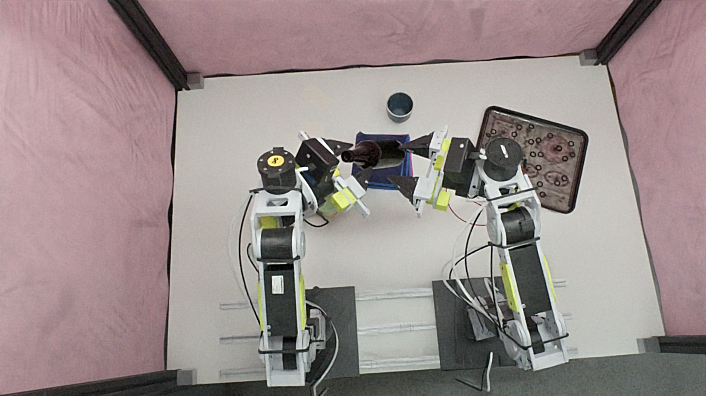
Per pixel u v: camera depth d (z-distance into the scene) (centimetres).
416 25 137.4
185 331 134.9
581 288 137.3
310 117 151.8
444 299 134.2
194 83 151.3
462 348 129.7
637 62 140.6
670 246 130.5
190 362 132.7
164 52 134.5
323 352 129.7
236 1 122.8
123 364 110.5
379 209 143.8
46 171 87.2
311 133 150.4
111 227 109.6
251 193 84.2
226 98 153.8
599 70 155.6
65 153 94.3
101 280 102.6
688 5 117.3
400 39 144.1
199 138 150.2
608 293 136.9
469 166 87.6
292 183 84.5
